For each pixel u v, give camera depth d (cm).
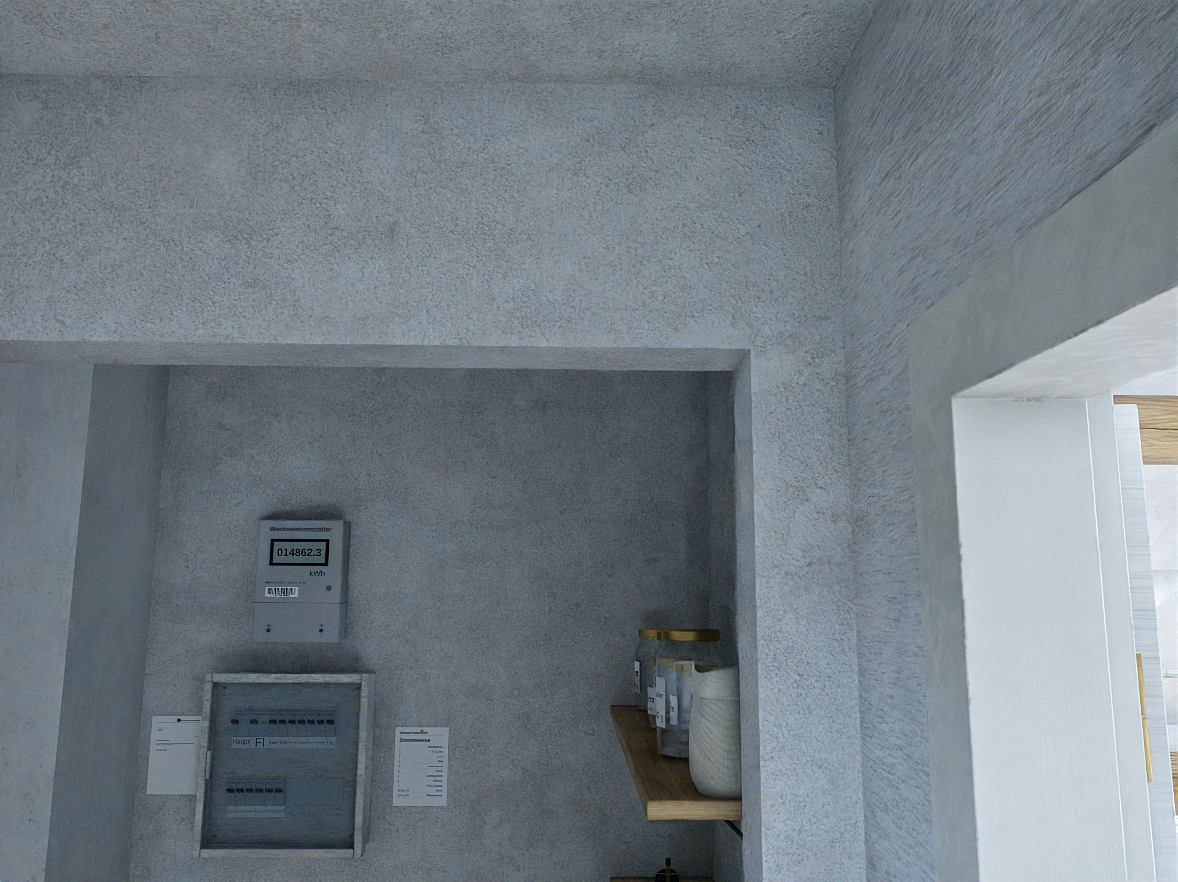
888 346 82.7
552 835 177.2
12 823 147.4
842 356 95.7
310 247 96.4
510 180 98.1
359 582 184.2
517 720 180.5
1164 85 44.6
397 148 98.4
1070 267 50.3
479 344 95.1
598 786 178.8
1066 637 63.3
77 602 155.3
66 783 152.4
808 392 95.0
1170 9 44.2
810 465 93.7
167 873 174.6
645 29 90.3
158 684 180.2
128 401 172.6
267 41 92.7
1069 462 65.3
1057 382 60.9
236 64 96.9
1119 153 48.2
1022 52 58.6
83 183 97.0
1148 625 69.4
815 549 92.3
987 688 62.6
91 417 159.3
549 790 178.5
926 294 74.0
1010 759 61.9
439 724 180.1
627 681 182.2
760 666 90.3
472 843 176.6
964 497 64.7
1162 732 68.1
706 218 97.8
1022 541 64.3
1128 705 63.8
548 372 192.1
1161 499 308.1
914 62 77.1
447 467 188.4
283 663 181.4
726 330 95.9
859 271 91.1
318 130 98.6
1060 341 51.2
